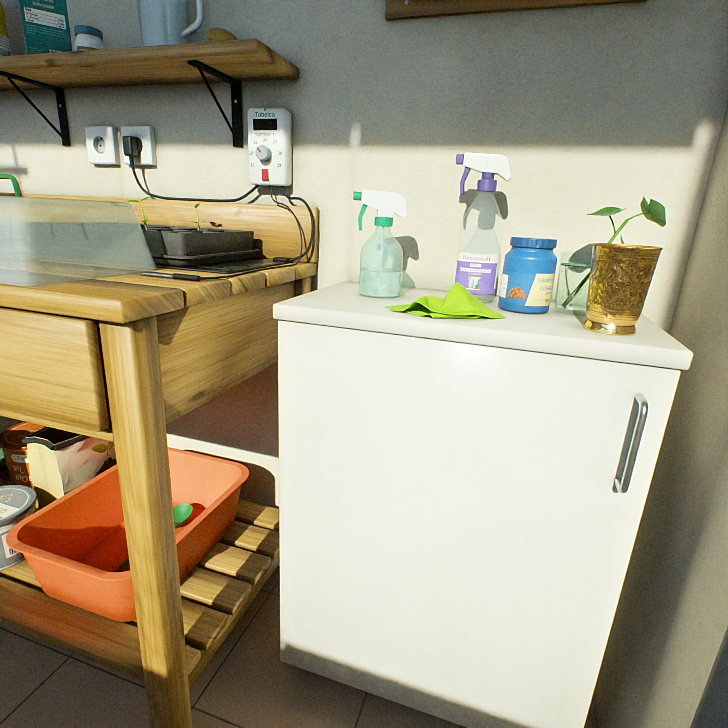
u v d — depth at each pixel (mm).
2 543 981
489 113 876
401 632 861
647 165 822
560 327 684
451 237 960
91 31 978
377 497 796
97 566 1017
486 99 872
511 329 656
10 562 1004
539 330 658
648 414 623
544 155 867
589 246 885
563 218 886
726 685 563
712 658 564
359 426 768
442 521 769
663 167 815
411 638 858
